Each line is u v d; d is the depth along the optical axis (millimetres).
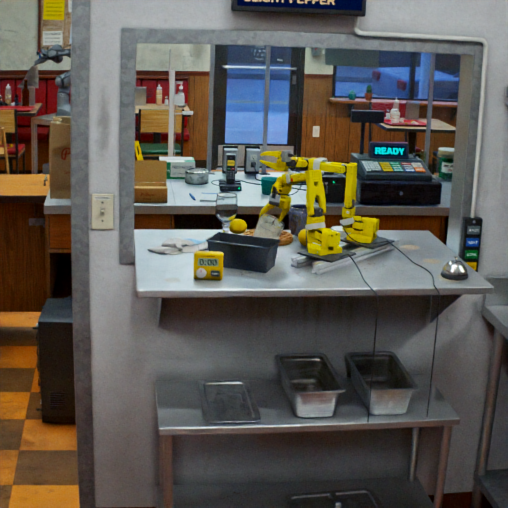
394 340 3308
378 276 2973
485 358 3377
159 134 9039
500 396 3428
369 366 3271
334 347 3285
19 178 5165
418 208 4591
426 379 3307
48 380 4222
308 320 3245
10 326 5455
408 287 2876
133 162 3017
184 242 3232
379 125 8567
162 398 3085
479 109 3110
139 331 3177
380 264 3101
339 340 3280
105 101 2960
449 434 3036
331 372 3100
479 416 3439
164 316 3174
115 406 3238
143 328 3176
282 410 3034
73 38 2887
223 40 2951
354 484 3383
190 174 4870
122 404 3239
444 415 3027
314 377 3247
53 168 4444
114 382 3214
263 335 3238
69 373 4219
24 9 9408
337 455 3401
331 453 3396
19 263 5328
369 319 3274
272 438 3348
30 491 3695
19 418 4320
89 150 2995
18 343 5209
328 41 2994
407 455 3441
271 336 3243
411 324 3301
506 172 3198
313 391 2941
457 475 3495
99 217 3050
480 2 3029
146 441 3288
